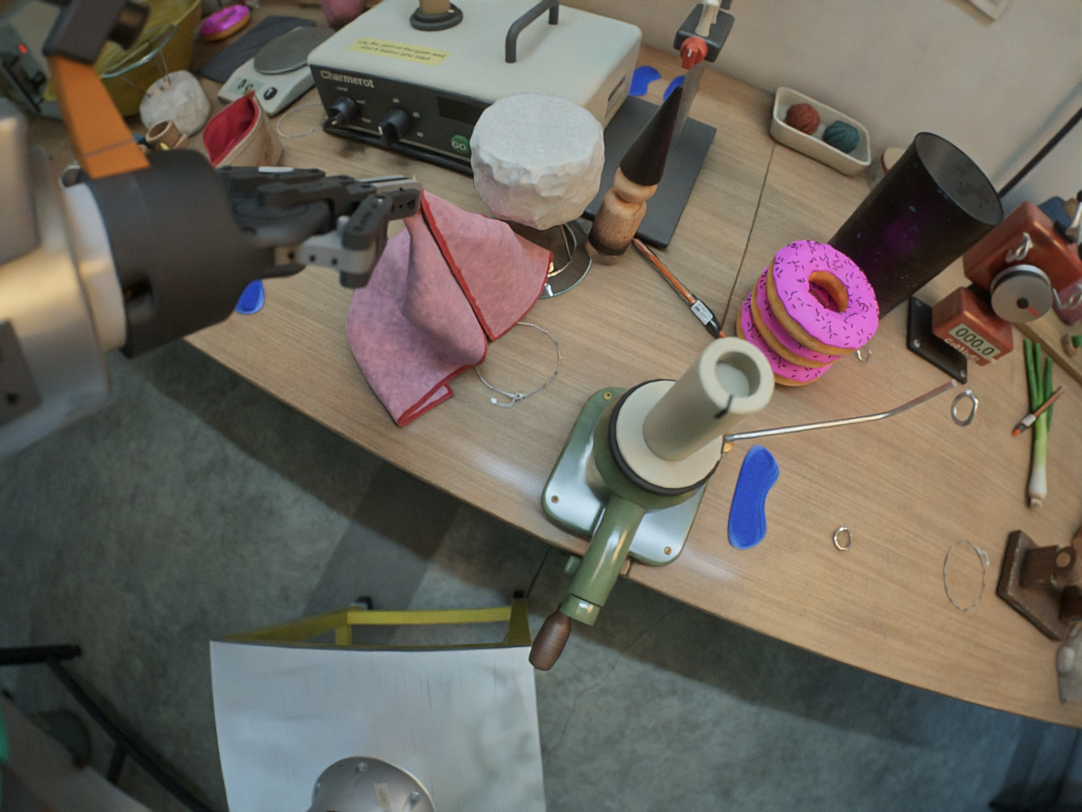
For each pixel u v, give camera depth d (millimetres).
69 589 1013
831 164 515
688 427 226
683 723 1024
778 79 553
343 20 578
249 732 440
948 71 391
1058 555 287
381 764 436
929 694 1027
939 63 390
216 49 593
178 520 1130
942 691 311
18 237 67
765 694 1050
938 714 1000
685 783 965
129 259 108
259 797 409
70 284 87
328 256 166
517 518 361
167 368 1286
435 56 384
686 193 466
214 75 553
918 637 331
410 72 378
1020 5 248
